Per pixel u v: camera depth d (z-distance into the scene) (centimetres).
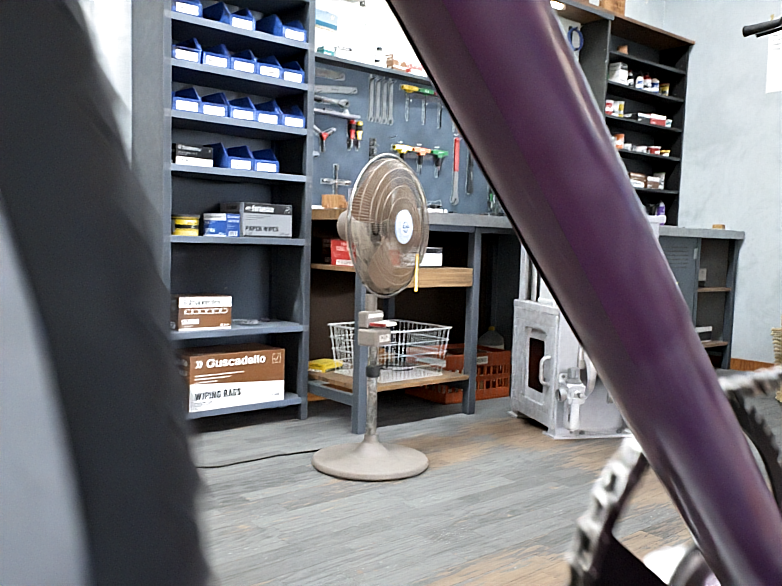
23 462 10.0
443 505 213.7
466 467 250.3
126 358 10.6
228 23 278.4
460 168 391.4
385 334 246.0
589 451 274.9
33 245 9.8
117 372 10.5
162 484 11.1
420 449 270.1
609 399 292.4
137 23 275.3
